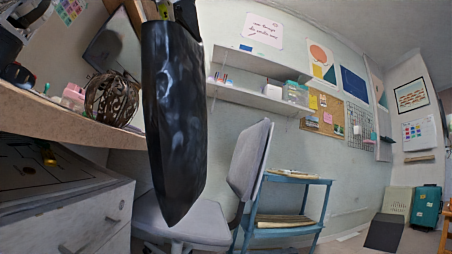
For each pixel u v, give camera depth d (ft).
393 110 4.926
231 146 3.306
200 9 4.147
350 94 4.543
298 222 2.328
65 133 0.224
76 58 1.361
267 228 2.176
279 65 3.297
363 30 4.342
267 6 4.808
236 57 3.359
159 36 0.479
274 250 2.514
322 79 4.356
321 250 2.624
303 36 4.727
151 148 0.499
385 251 1.502
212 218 1.720
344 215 3.390
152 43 0.471
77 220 0.330
